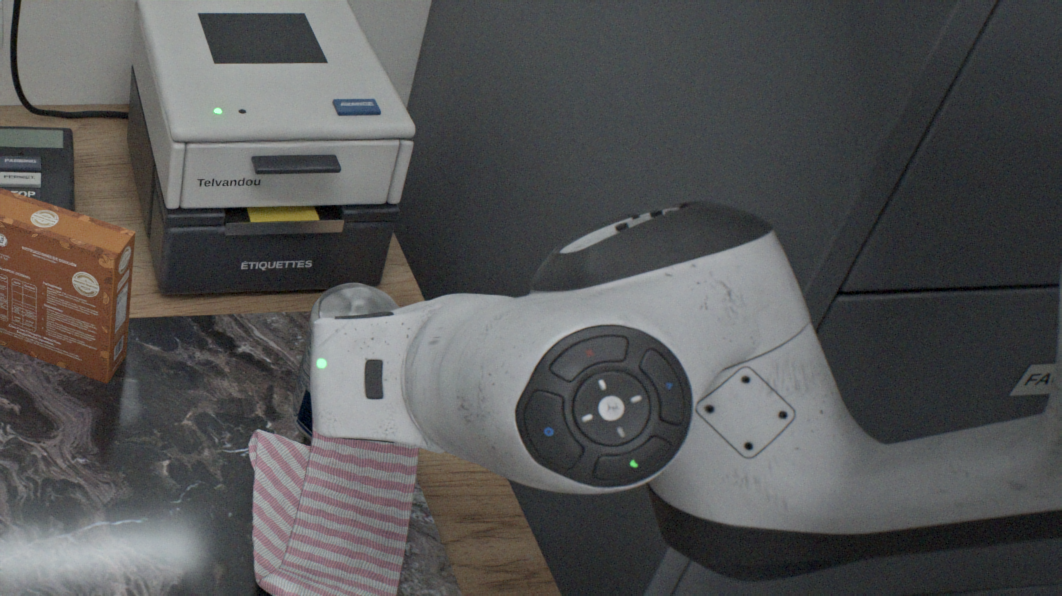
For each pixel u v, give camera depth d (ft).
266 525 2.810
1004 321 2.458
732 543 1.829
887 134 2.104
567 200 3.242
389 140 3.202
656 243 1.813
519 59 3.501
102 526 2.786
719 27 2.564
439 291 4.155
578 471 1.662
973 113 2.096
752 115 2.464
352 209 3.315
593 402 1.650
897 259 2.300
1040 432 1.461
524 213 3.497
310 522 2.815
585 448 1.652
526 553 2.824
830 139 2.242
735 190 2.526
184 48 3.414
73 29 4.050
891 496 1.654
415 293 3.541
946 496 1.582
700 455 1.827
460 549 2.819
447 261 4.077
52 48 4.084
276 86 3.287
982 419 2.657
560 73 3.260
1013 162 2.183
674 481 1.879
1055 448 1.433
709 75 2.603
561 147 3.266
